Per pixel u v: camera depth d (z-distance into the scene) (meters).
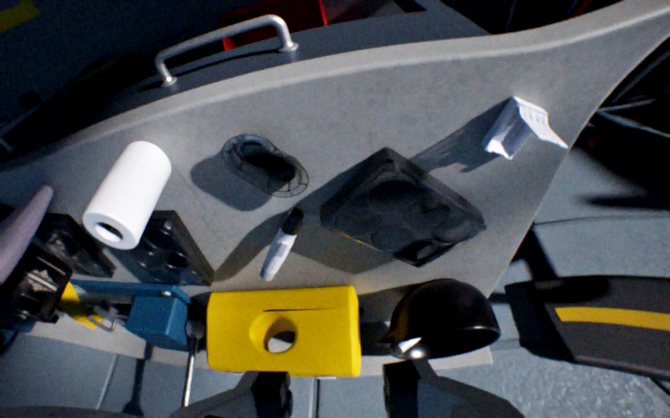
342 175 0.233
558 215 0.496
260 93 0.186
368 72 0.169
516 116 0.173
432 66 0.159
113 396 0.498
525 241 0.488
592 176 0.529
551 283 0.401
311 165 0.228
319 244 0.306
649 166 0.390
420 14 0.272
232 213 0.281
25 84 1.080
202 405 0.069
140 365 0.537
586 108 0.161
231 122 0.205
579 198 0.505
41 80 1.063
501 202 0.237
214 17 0.880
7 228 0.223
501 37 0.155
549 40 0.138
